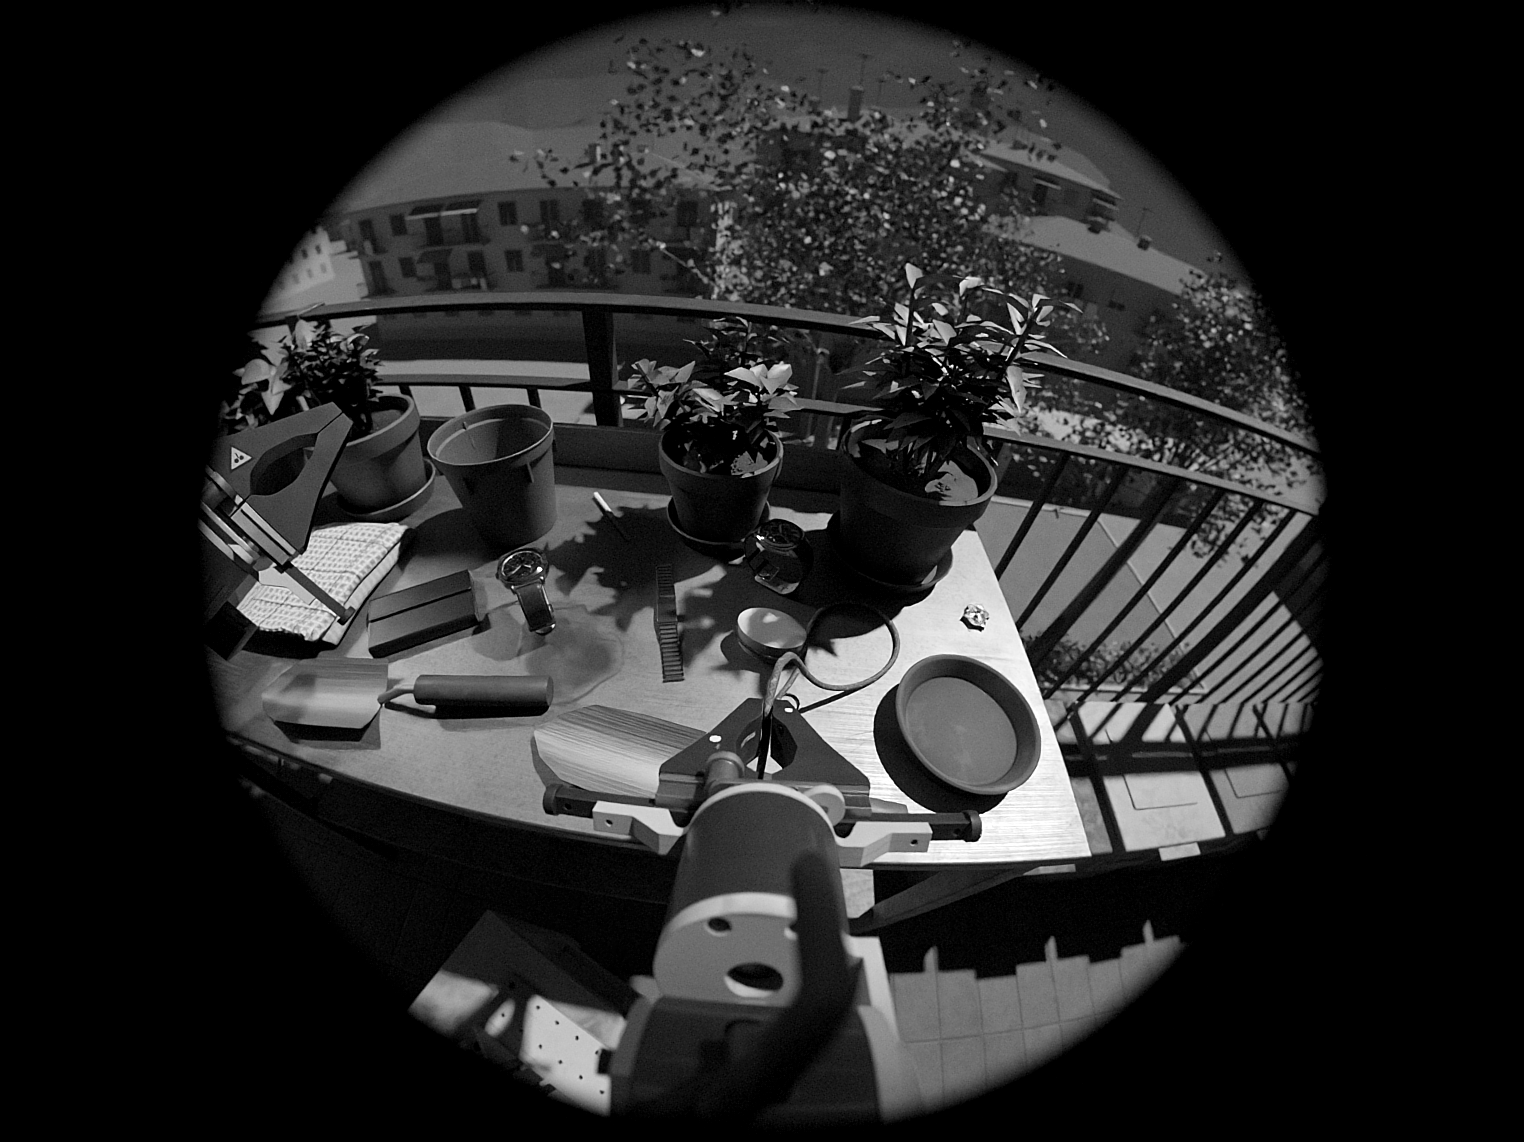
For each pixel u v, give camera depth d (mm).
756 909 102
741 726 225
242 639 217
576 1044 405
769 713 250
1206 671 962
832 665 414
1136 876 977
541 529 493
